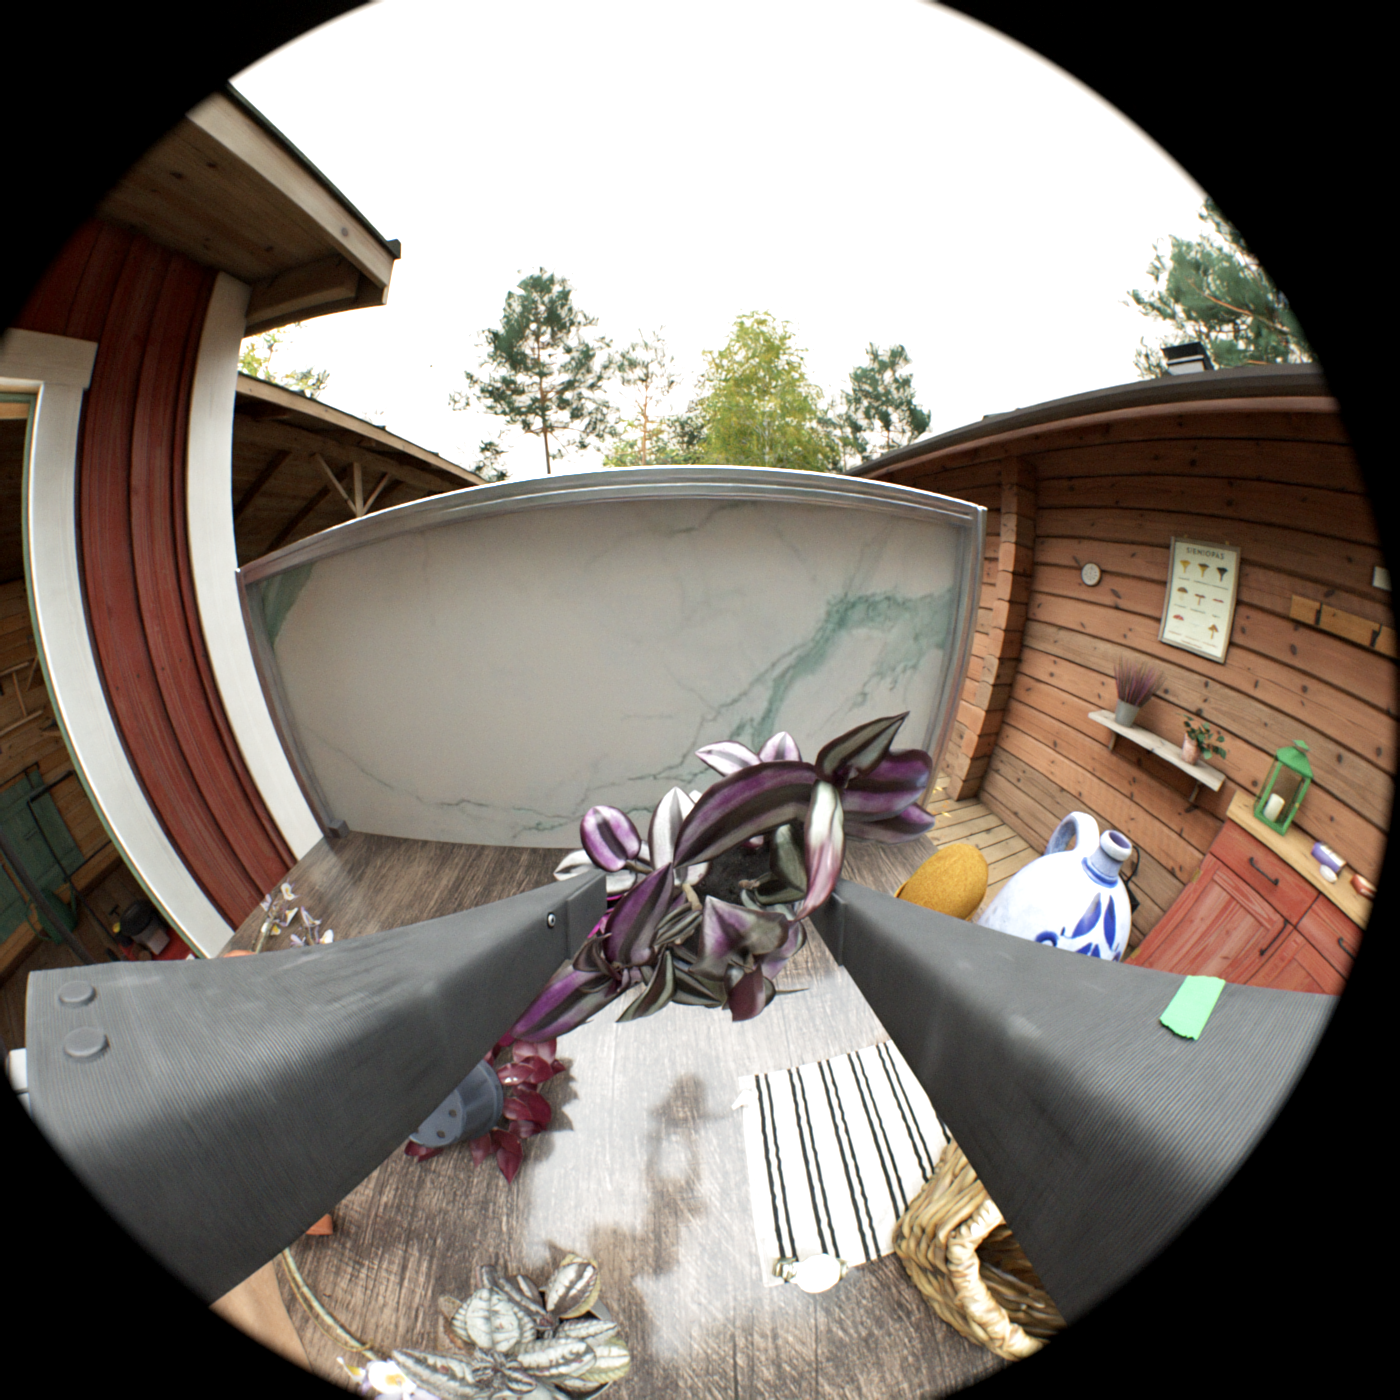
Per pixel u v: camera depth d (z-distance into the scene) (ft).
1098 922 0.406
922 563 1.623
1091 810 3.160
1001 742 5.351
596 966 0.347
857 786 0.377
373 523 1.397
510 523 1.555
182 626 1.283
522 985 0.171
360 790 2.142
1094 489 2.508
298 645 1.725
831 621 1.754
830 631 1.774
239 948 1.043
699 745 2.012
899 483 7.547
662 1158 0.663
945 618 1.736
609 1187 0.554
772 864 0.447
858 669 1.854
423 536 1.550
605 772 2.071
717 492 1.412
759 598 1.712
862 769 0.355
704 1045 1.095
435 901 1.783
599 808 0.522
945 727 1.896
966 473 5.236
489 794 2.131
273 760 2.171
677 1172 0.610
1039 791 4.321
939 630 1.764
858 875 1.879
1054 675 4.033
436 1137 0.438
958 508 1.383
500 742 1.992
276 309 0.887
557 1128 0.756
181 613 1.260
